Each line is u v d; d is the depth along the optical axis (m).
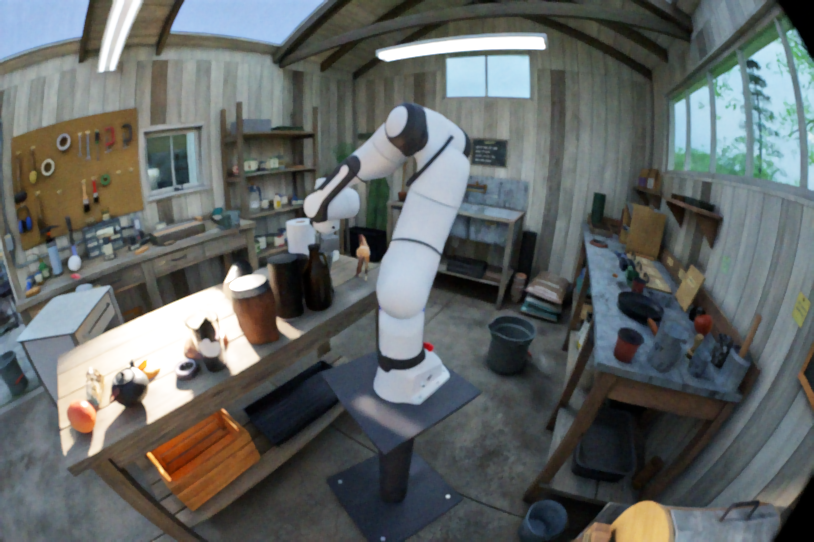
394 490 0.960
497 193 2.852
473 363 1.947
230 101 2.177
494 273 2.726
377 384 0.767
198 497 0.708
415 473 1.162
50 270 1.143
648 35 1.053
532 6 1.159
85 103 1.098
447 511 0.969
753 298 0.424
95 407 0.437
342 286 1.165
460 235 2.686
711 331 0.660
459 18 1.446
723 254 0.679
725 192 0.658
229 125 2.255
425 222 0.569
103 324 0.904
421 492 1.062
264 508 0.935
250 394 1.614
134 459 0.443
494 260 3.135
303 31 2.058
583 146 2.220
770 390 0.219
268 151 2.696
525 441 1.288
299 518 0.917
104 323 0.915
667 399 0.541
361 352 2.080
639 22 0.810
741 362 0.355
